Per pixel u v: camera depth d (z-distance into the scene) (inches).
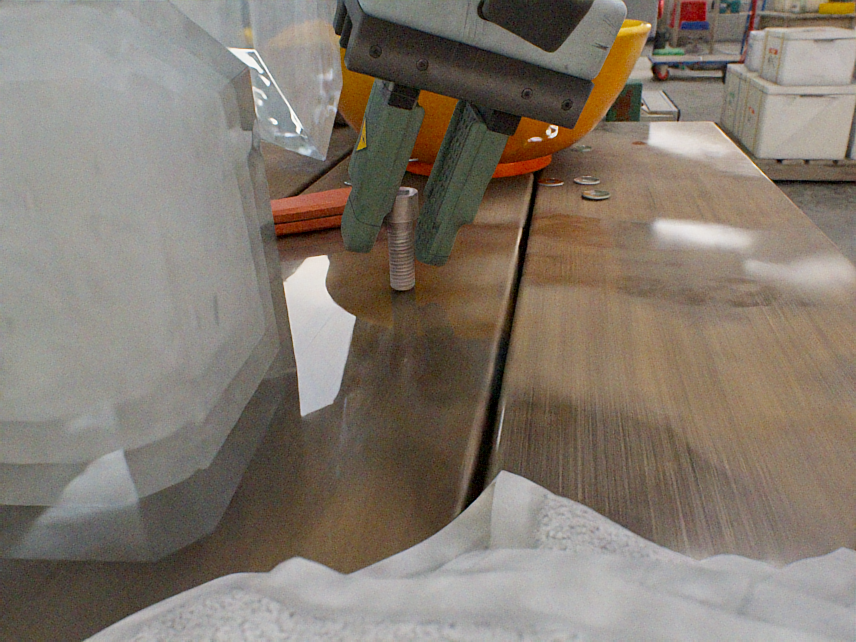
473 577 4.63
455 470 8.50
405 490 8.19
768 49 137.31
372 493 8.16
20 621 6.64
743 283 13.41
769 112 130.56
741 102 149.70
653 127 27.80
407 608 4.59
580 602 4.04
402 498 8.07
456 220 12.54
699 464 8.46
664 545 7.27
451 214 12.49
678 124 28.21
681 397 9.83
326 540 7.49
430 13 9.83
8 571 7.22
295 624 4.78
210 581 7.02
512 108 11.01
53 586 7.02
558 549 5.90
